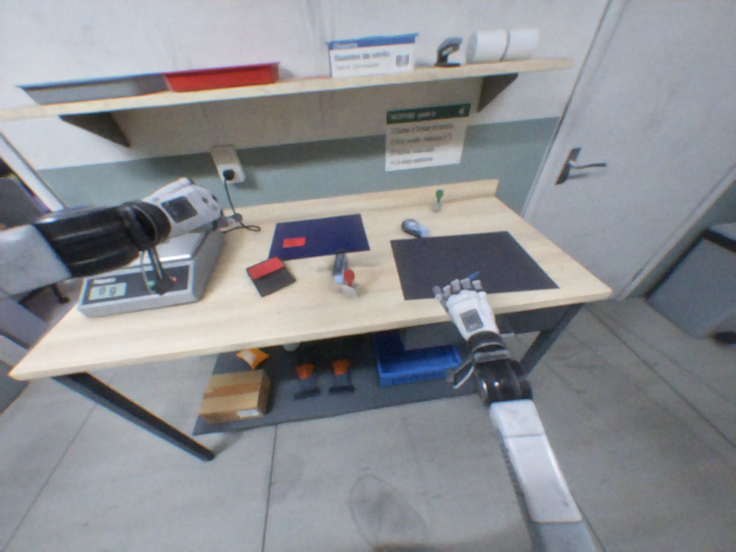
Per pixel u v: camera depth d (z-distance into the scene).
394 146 0.938
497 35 0.672
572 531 0.296
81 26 0.656
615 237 1.389
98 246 0.282
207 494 1.127
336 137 0.898
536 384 1.393
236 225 1.051
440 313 0.640
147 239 0.345
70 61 0.695
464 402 1.347
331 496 1.095
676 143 1.070
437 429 1.261
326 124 0.868
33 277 0.256
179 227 0.389
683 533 0.949
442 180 1.050
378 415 1.327
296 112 0.835
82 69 0.708
